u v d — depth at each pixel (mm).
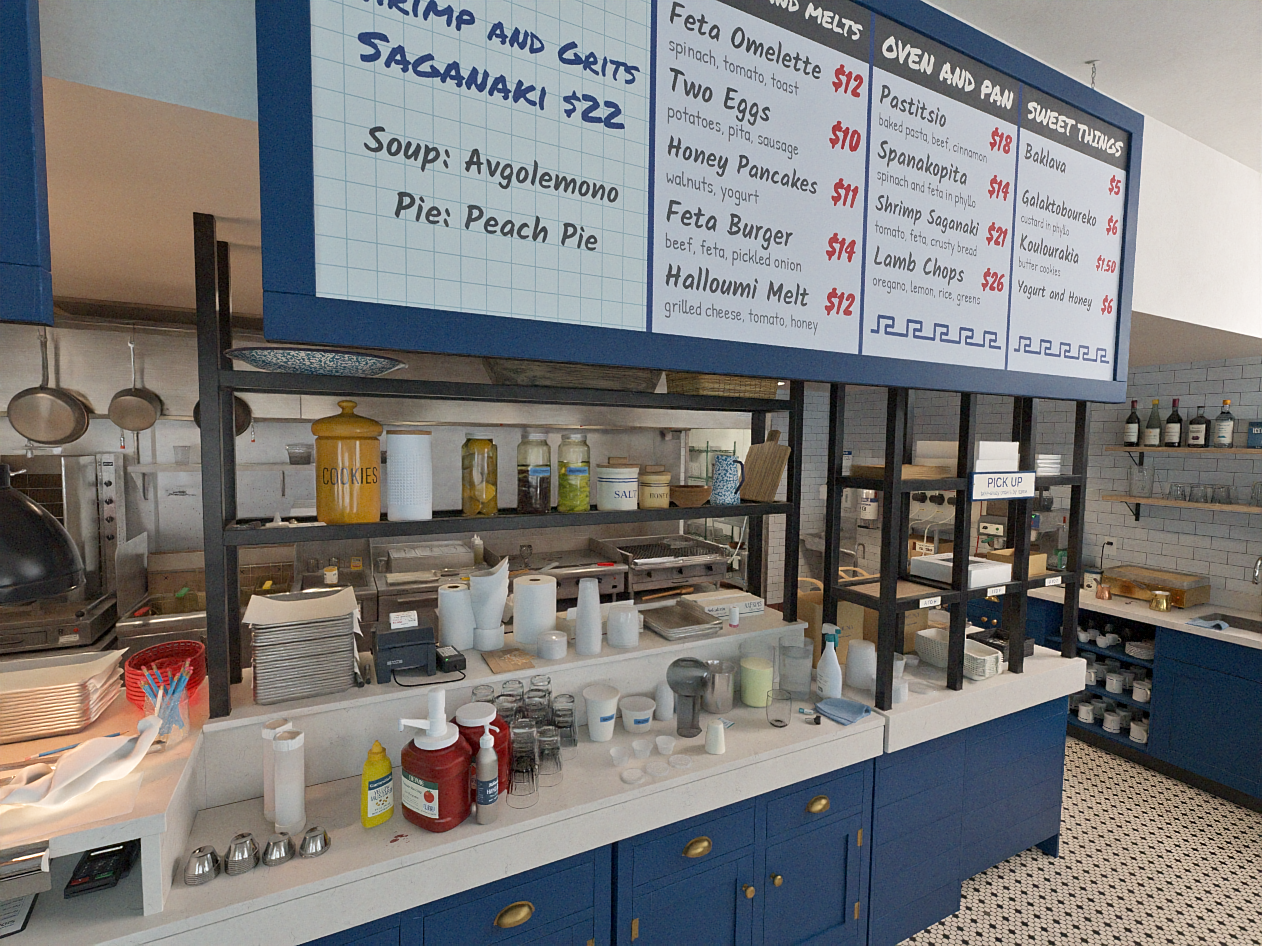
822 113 1422
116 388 2675
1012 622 2394
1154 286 2331
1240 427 3442
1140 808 3003
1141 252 2271
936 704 2104
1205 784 3155
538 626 2026
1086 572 3832
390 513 1717
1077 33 1792
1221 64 1929
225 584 1470
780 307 1402
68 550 1190
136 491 3728
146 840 1124
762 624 2273
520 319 1112
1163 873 2549
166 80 927
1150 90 2075
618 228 1202
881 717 1989
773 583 6126
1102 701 3745
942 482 2097
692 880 1715
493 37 1069
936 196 1620
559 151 1137
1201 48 1852
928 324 1638
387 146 1002
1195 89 2065
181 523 3843
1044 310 1878
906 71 1539
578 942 1558
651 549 4994
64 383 2594
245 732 1485
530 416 3550
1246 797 3013
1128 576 3644
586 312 1182
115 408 2580
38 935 1085
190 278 1985
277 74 916
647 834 1635
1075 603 2542
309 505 3737
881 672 2040
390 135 1003
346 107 971
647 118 1216
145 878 1127
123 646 3110
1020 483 2285
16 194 794
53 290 2180
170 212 1393
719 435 8077
